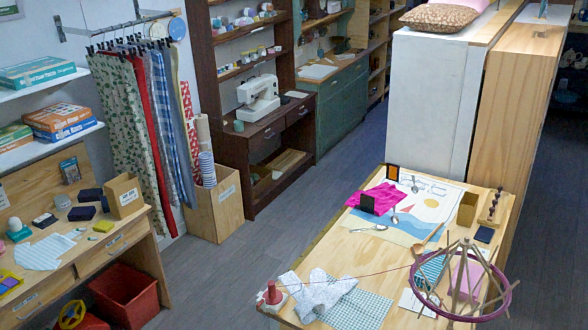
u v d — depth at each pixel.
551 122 5.127
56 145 2.147
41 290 2.027
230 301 2.898
